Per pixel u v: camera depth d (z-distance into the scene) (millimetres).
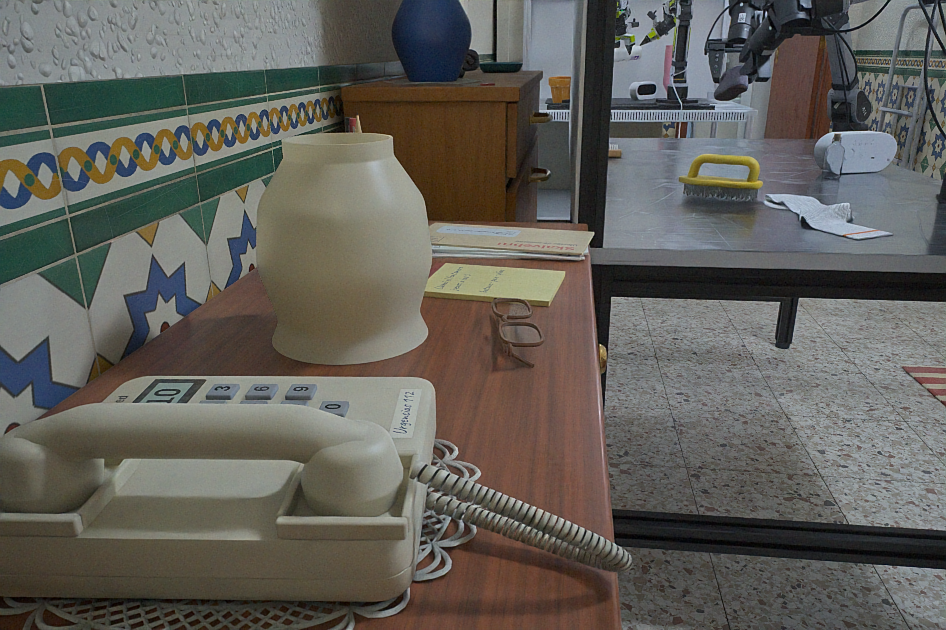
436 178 1177
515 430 479
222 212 791
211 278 773
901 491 1775
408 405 426
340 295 557
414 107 1143
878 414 2147
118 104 602
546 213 3740
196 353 606
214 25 757
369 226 547
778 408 2189
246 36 832
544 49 4165
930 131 3538
